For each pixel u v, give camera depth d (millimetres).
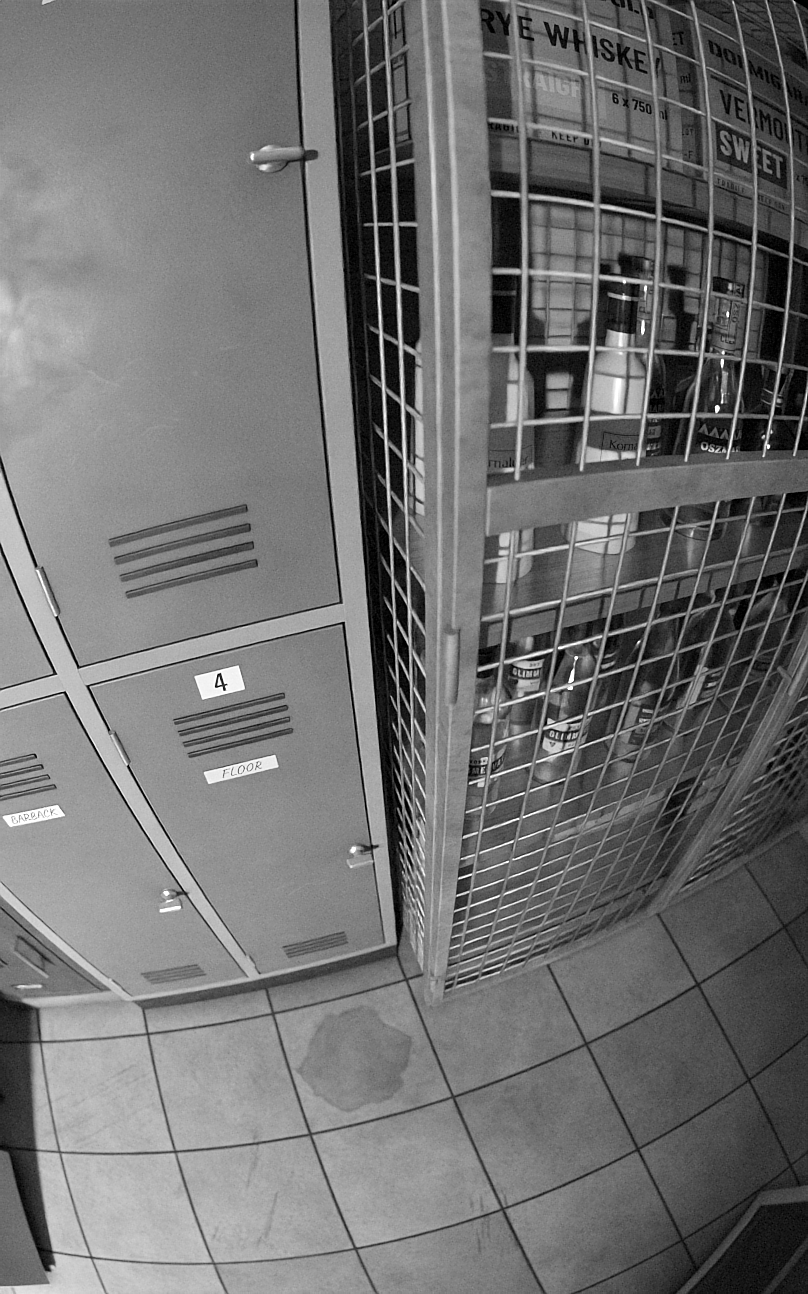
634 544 632
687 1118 856
